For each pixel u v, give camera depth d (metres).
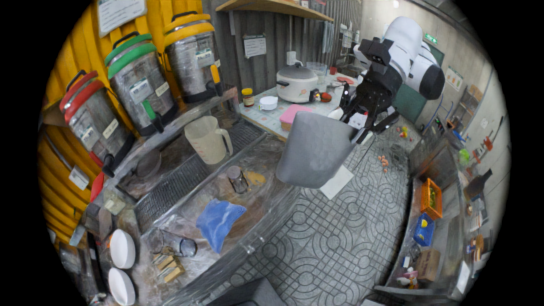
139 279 0.164
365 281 0.657
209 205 0.358
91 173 0.235
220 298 0.477
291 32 0.830
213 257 0.280
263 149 0.525
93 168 0.252
